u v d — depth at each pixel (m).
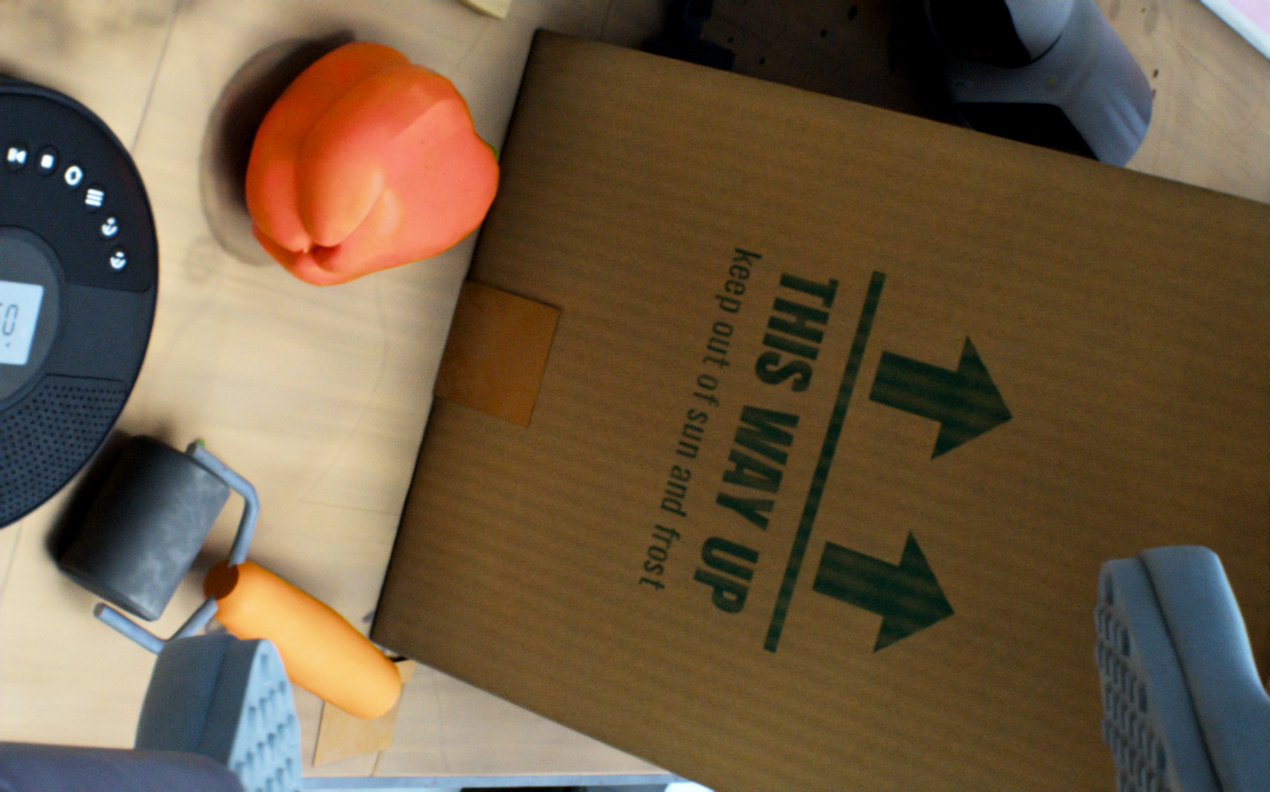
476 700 1.024
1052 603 0.791
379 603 0.945
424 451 0.938
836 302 0.845
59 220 0.712
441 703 1.003
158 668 0.217
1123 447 0.782
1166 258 0.779
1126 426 0.782
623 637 0.881
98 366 0.744
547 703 0.897
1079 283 0.795
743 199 0.869
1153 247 0.782
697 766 0.860
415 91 0.785
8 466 0.723
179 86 0.776
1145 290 0.782
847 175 0.846
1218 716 0.193
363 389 0.901
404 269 0.901
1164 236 0.780
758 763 0.846
